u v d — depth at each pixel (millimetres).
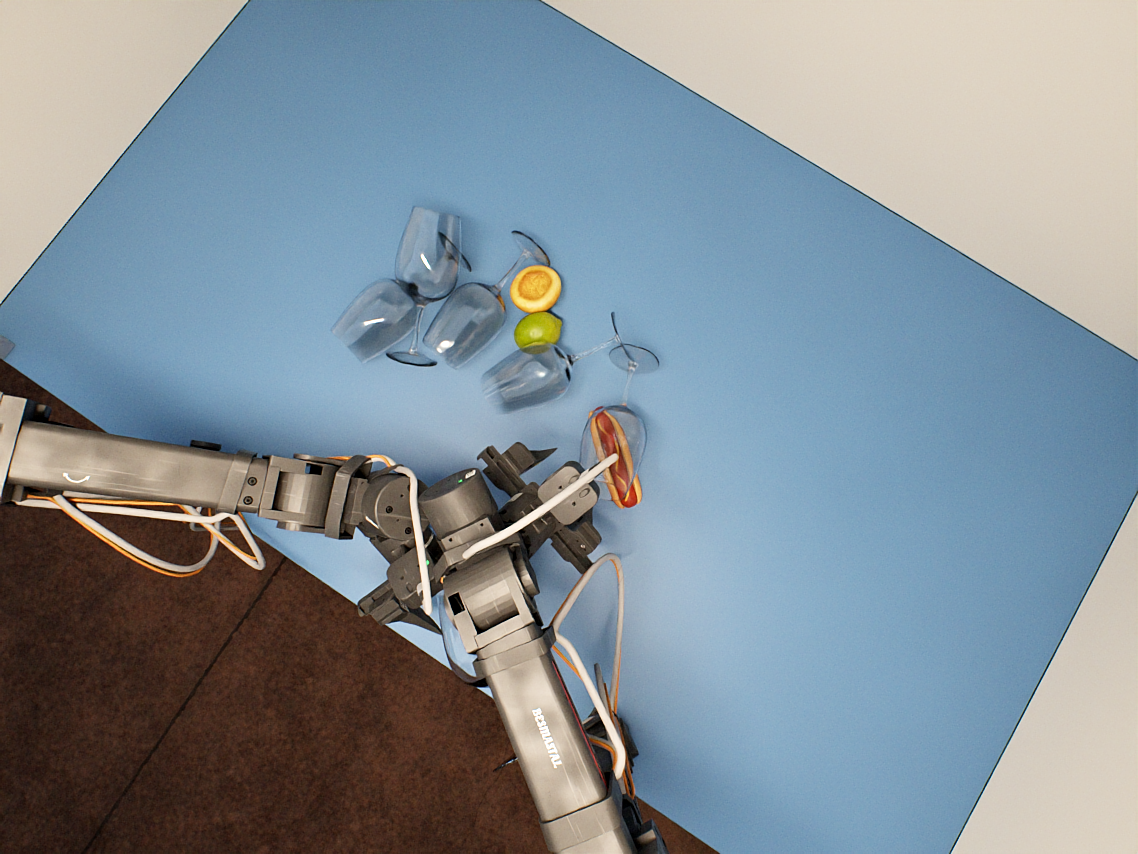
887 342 980
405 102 1023
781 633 918
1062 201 817
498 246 992
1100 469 958
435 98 1025
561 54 1039
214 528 757
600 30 1034
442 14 1046
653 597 922
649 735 896
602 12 996
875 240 1003
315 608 1727
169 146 1007
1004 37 682
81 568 1732
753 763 893
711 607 921
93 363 957
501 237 994
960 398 970
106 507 623
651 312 981
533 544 648
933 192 928
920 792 891
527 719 501
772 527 939
